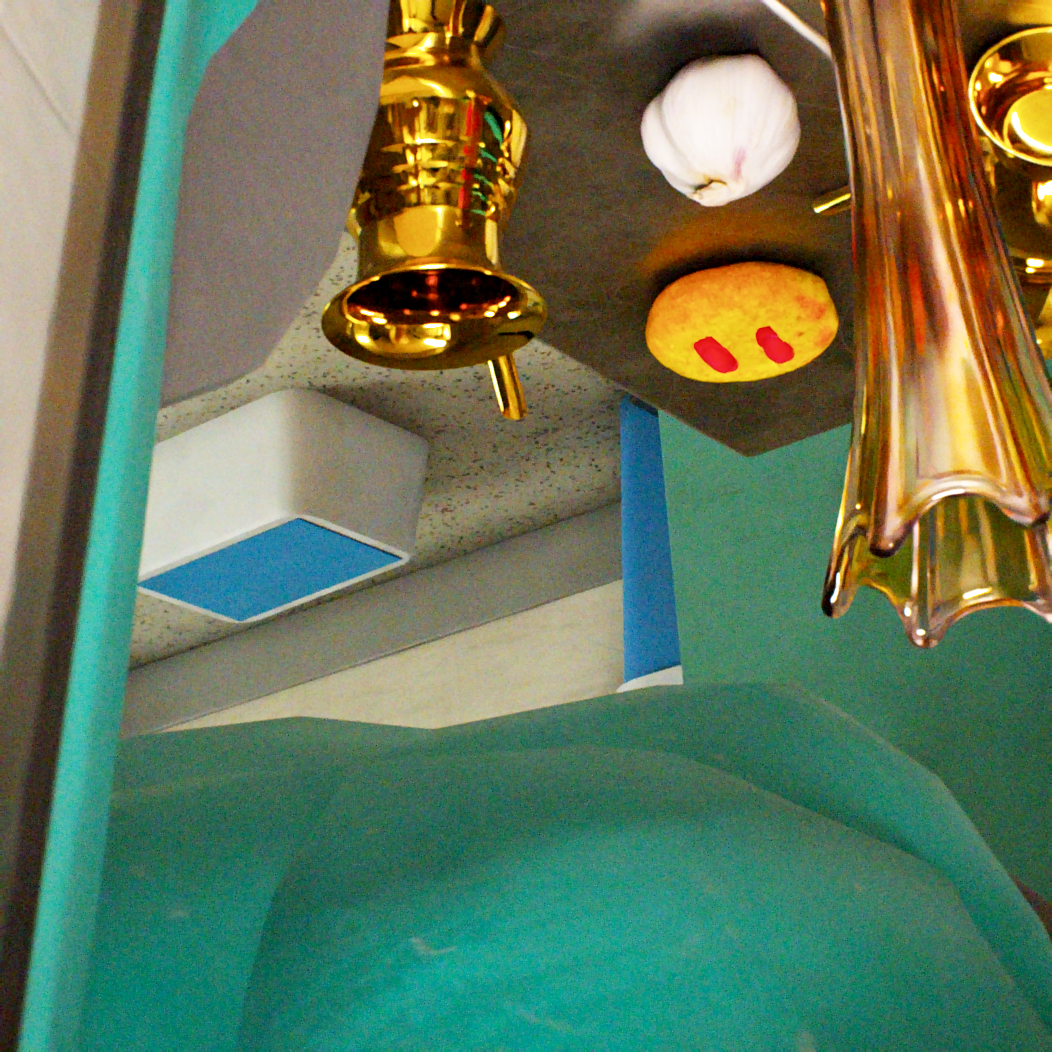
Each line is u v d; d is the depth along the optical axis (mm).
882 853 65
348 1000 59
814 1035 59
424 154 850
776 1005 58
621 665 3465
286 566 3288
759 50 918
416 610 3676
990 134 895
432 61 862
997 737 2317
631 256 1039
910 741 2368
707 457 2588
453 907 60
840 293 1077
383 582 3726
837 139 973
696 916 60
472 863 61
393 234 847
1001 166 911
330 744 73
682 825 62
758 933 60
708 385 1142
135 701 3932
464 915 59
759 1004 58
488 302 878
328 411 3206
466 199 852
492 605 3602
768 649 2485
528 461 3408
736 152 902
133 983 60
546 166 977
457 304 884
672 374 1131
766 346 1059
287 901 62
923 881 65
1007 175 910
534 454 3390
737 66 903
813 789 68
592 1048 57
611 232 1022
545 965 58
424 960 58
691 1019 58
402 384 3196
